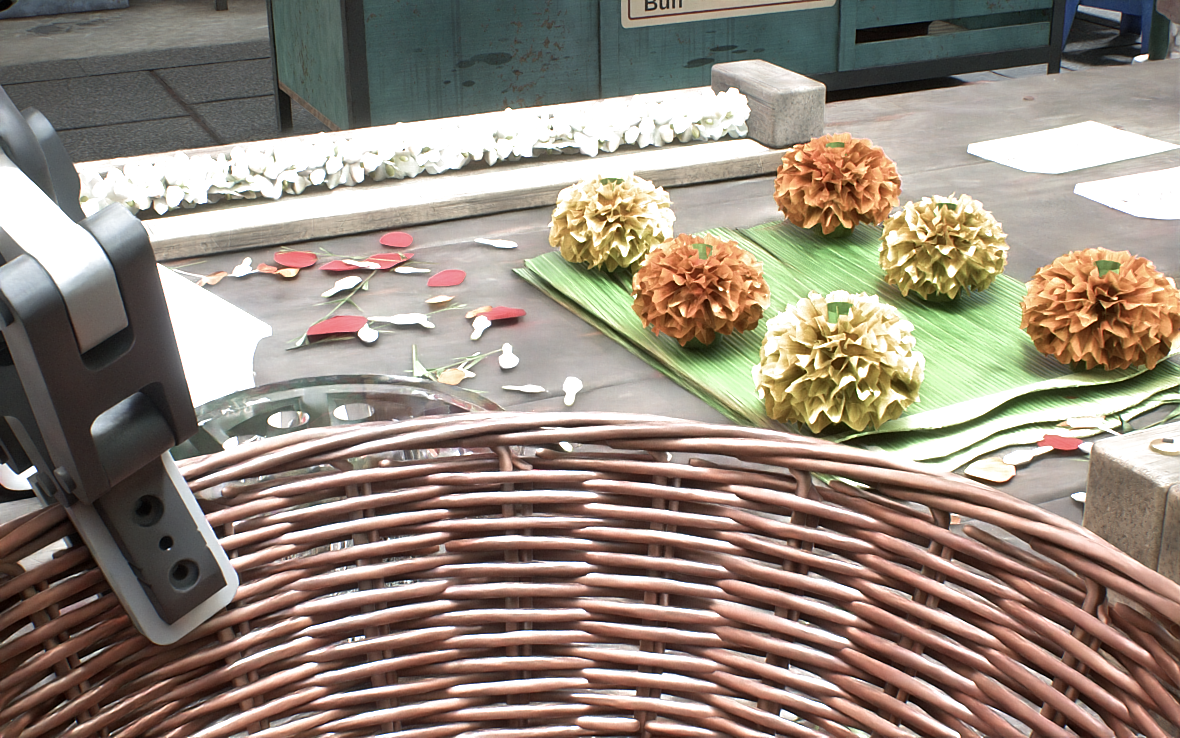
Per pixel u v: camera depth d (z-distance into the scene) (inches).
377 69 126.38
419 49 127.17
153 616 13.39
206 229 28.52
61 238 10.55
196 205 29.80
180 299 23.11
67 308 10.54
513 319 25.64
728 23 137.04
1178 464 15.12
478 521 14.72
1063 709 12.21
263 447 14.29
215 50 181.52
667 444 14.53
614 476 14.80
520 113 33.27
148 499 12.97
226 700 13.88
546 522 14.73
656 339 24.29
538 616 14.71
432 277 27.40
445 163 31.24
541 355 24.28
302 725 14.22
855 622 13.87
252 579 14.30
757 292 23.67
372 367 24.02
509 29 129.54
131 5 207.67
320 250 28.99
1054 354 22.35
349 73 125.59
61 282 10.43
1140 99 37.83
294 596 14.33
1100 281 22.00
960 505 13.16
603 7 131.73
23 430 12.30
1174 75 39.93
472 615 14.70
